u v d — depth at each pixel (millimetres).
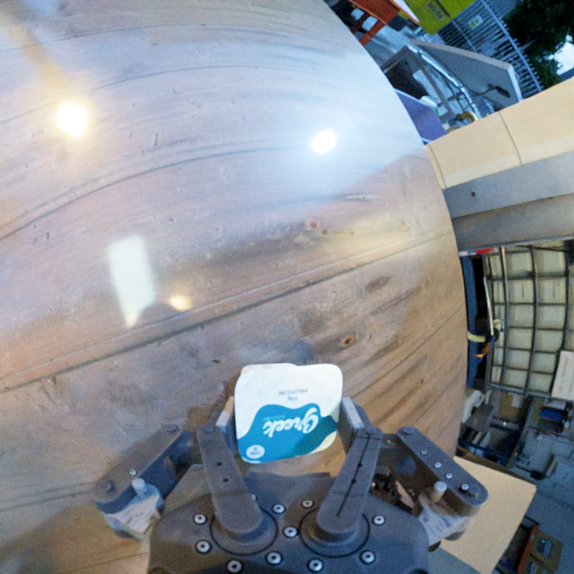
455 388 293
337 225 191
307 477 63
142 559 83
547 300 586
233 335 153
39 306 88
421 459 61
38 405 77
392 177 228
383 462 79
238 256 157
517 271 730
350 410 113
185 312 140
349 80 216
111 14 80
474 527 562
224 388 148
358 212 202
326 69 201
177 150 137
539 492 916
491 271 908
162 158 132
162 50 118
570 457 718
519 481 560
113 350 116
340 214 193
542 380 609
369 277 204
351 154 204
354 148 206
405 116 261
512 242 360
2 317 69
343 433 108
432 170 274
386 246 216
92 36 78
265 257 165
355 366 196
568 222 216
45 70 64
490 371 955
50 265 94
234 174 156
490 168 324
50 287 94
